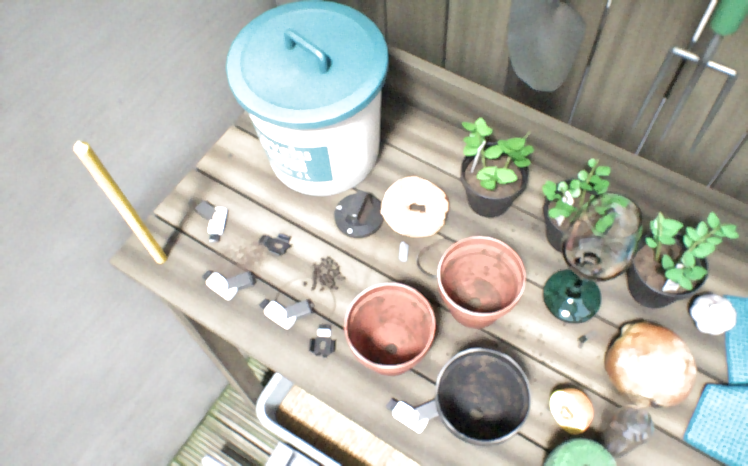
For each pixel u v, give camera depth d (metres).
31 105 0.762
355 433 1.552
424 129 1.009
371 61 0.821
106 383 1.166
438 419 0.799
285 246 0.917
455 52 0.953
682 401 0.802
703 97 0.778
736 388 0.790
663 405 0.783
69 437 1.144
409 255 0.907
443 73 0.943
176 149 1.031
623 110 0.864
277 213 0.949
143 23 0.852
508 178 0.814
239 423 1.601
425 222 0.898
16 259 0.851
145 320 1.181
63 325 0.992
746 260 0.882
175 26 0.905
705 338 0.839
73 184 0.876
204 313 0.873
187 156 1.064
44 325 0.955
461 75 0.985
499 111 0.924
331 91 0.801
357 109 0.794
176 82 0.959
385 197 0.924
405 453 0.787
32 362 0.970
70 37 0.765
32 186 0.818
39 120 0.781
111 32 0.814
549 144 0.920
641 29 0.755
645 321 0.817
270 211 0.959
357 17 0.856
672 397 0.767
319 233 0.927
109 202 0.954
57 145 0.822
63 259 0.926
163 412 1.409
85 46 0.790
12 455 1.031
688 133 0.832
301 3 0.871
